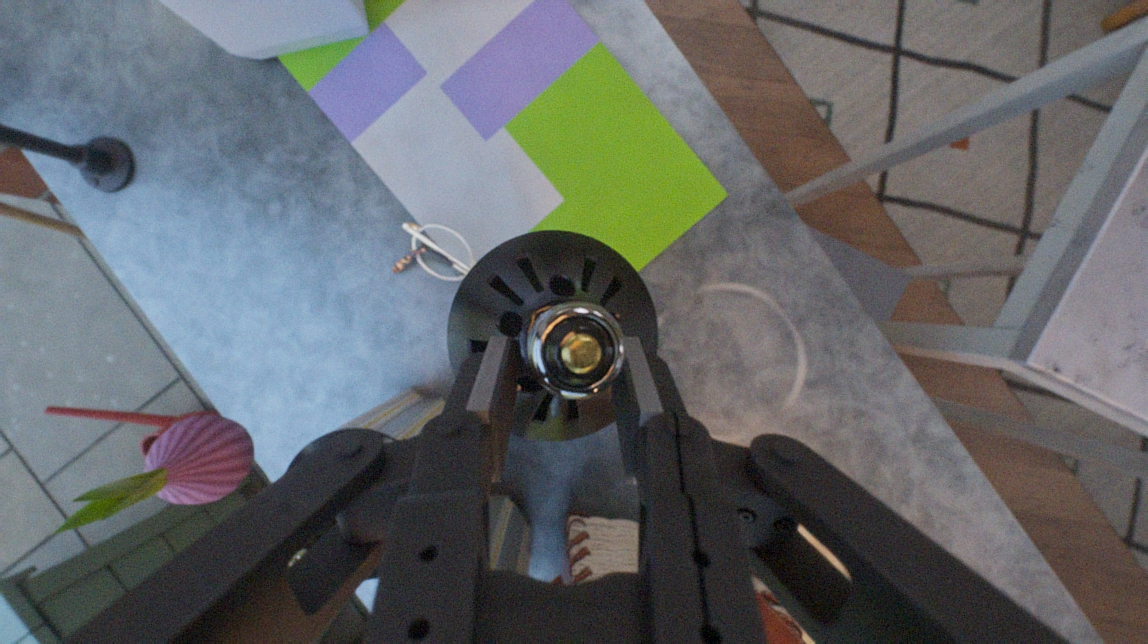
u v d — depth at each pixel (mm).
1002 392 1185
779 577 75
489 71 329
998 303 1168
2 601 717
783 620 247
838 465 336
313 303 345
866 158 639
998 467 1195
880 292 872
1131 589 1198
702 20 1165
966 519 335
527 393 141
